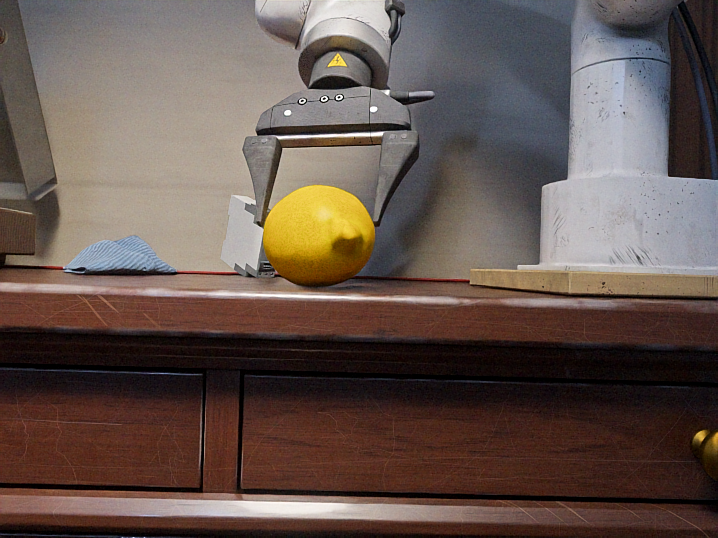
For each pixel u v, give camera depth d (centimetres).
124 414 37.1
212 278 57.6
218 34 83.9
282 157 84.1
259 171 43.9
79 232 83.5
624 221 44.5
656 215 44.2
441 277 84.6
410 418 37.5
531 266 52.2
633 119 46.4
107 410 37.1
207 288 34.7
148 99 83.7
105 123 83.6
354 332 34.3
